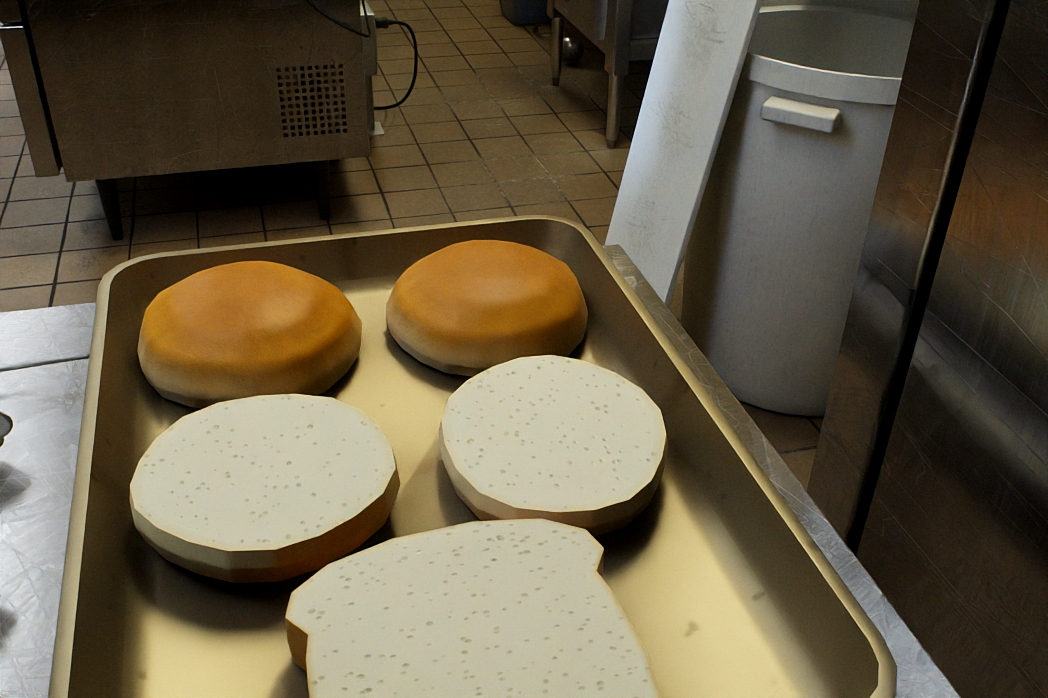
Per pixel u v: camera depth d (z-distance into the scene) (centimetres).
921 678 33.0
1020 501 36.2
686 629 34.3
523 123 322.4
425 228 52.9
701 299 199.0
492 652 30.4
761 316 188.2
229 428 38.8
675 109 182.2
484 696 29.1
